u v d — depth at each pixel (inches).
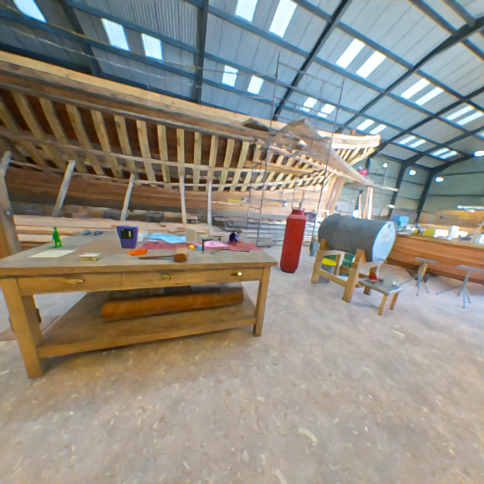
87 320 52.96
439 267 138.94
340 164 245.13
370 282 95.16
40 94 137.95
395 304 93.85
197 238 76.76
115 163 207.23
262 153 240.72
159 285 48.05
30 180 222.06
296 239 122.23
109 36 354.72
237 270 54.72
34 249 45.69
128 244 53.46
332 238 105.11
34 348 42.21
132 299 55.16
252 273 56.92
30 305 40.93
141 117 161.54
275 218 377.04
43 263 38.49
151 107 142.10
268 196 331.26
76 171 222.19
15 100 155.56
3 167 178.22
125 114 158.38
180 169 226.19
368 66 412.33
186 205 305.85
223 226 298.91
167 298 58.19
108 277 43.34
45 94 137.38
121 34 351.13
